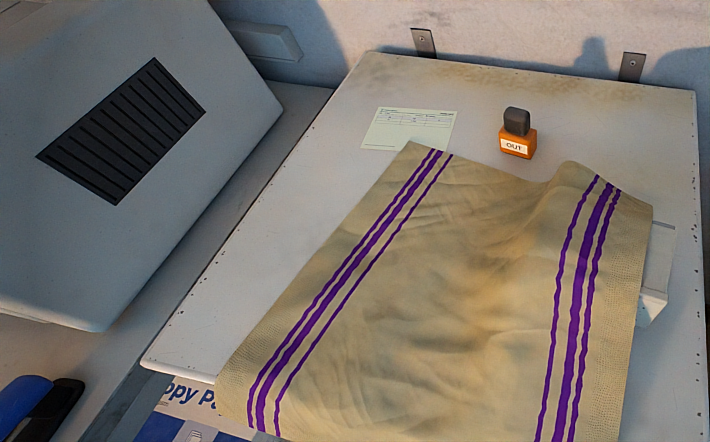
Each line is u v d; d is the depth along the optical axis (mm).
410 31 551
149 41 416
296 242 390
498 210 406
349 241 389
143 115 421
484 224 396
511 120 403
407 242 387
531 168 440
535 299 293
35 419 378
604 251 293
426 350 329
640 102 498
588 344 292
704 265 924
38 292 361
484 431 290
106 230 406
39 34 343
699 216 403
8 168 329
